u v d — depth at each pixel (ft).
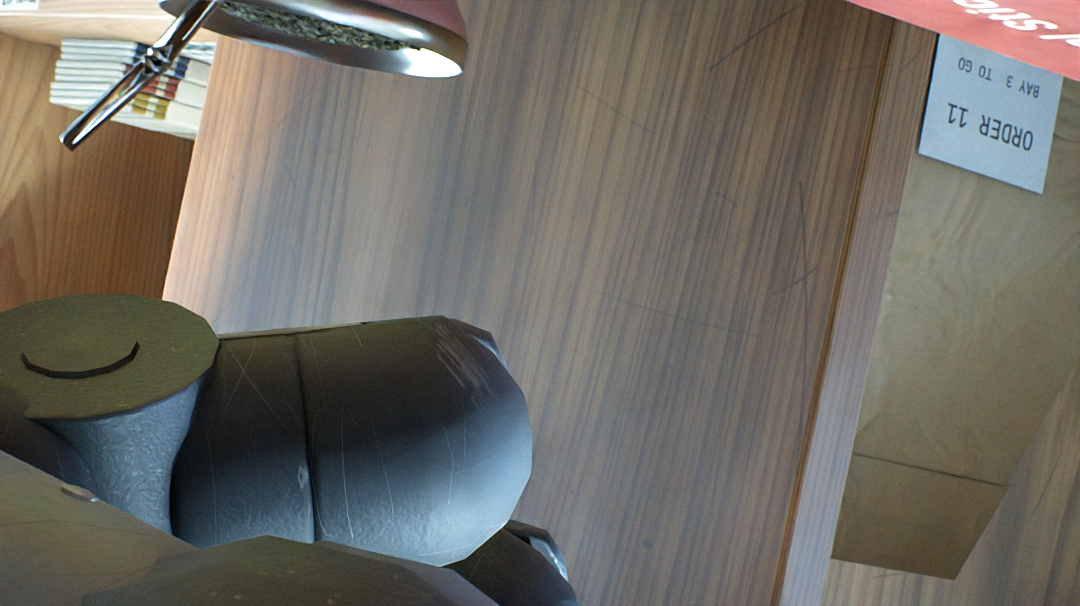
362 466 0.671
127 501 0.660
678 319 1.990
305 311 2.405
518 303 2.152
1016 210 2.482
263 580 0.367
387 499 0.674
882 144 1.873
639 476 1.993
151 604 0.366
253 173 2.522
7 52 7.058
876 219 1.878
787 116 1.935
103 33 6.504
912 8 1.479
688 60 2.037
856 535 2.609
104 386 0.660
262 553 0.381
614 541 2.002
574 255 2.105
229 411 0.669
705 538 1.921
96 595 0.376
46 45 7.127
